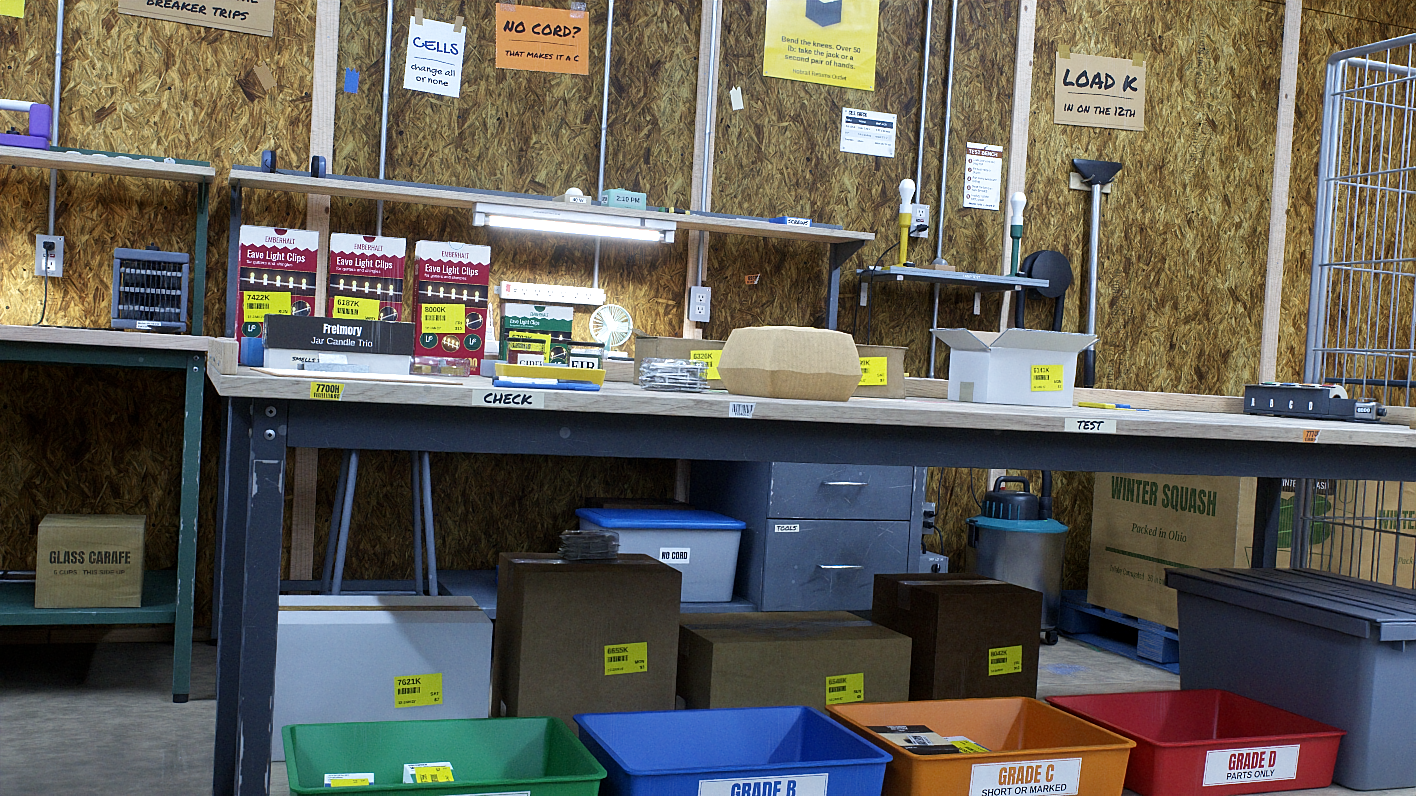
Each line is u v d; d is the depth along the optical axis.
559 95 4.399
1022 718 2.469
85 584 3.369
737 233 4.531
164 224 3.999
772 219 4.486
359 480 4.236
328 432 1.676
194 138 4.016
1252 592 2.567
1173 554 4.458
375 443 1.697
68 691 3.426
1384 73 5.627
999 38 4.969
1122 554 4.695
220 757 2.395
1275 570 2.856
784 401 1.889
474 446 1.742
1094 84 5.119
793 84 4.688
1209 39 5.303
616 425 1.808
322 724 2.038
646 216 4.201
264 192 4.093
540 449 1.773
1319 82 5.508
